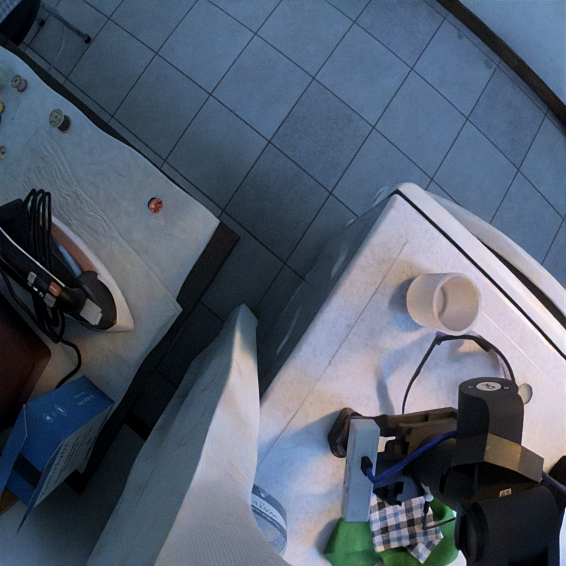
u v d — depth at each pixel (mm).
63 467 680
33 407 612
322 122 1589
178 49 1591
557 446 621
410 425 478
